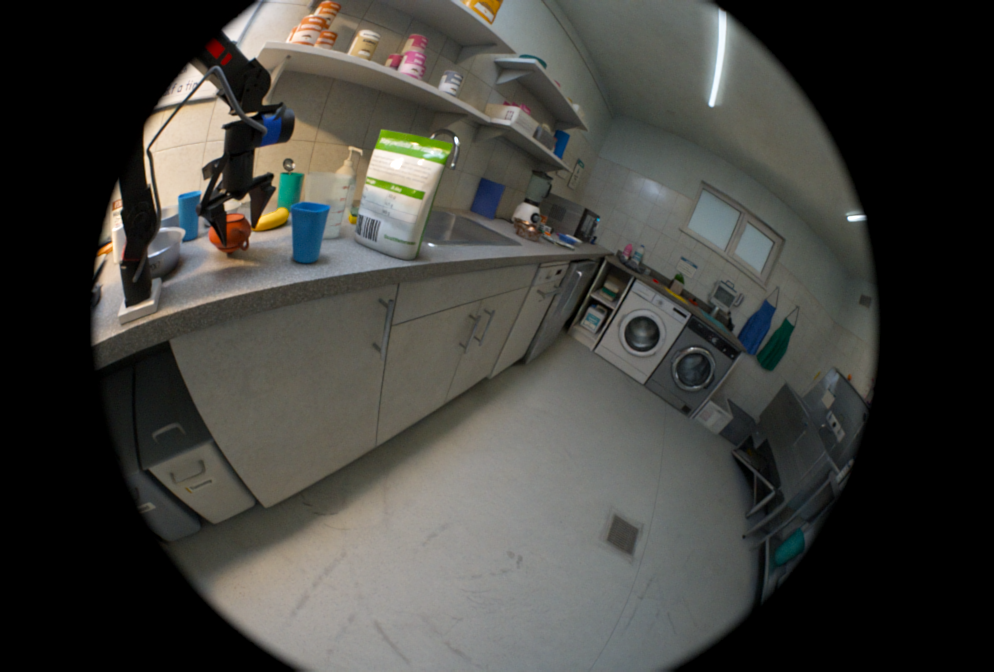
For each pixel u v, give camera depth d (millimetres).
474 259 726
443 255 668
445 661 375
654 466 1472
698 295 2354
